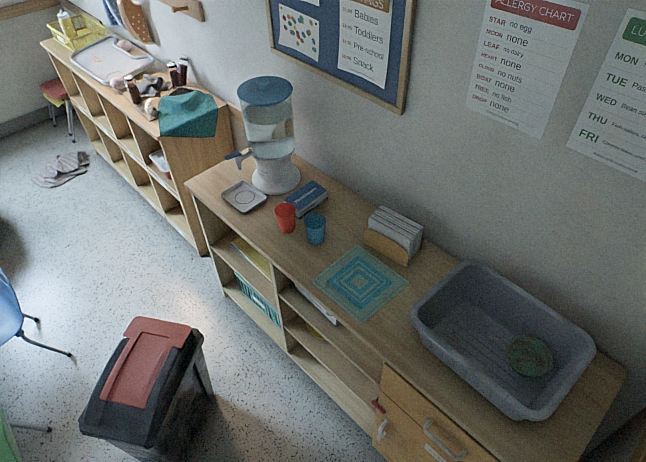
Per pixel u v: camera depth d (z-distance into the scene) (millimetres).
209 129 2070
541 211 1144
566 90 941
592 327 1215
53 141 3294
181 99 2048
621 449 1157
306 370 1921
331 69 1432
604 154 951
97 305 2279
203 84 2189
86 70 2289
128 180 2844
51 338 2151
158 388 1445
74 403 1928
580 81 911
